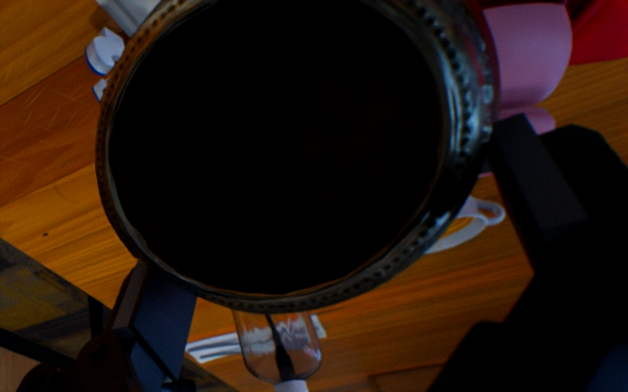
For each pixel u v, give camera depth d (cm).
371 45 13.8
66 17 29.0
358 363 96.3
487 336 6.0
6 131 36.9
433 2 8.0
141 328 12.3
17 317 258.6
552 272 6.6
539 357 5.5
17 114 35.5
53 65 31.9
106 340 12.1
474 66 8.1
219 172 17.1
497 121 9.4
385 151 14.3
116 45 29.3
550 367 5.4
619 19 27.4
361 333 80.7
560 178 7.7
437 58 7.9
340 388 114.2
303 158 16.6
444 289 66.4
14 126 36.5
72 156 39.7
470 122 8.2
